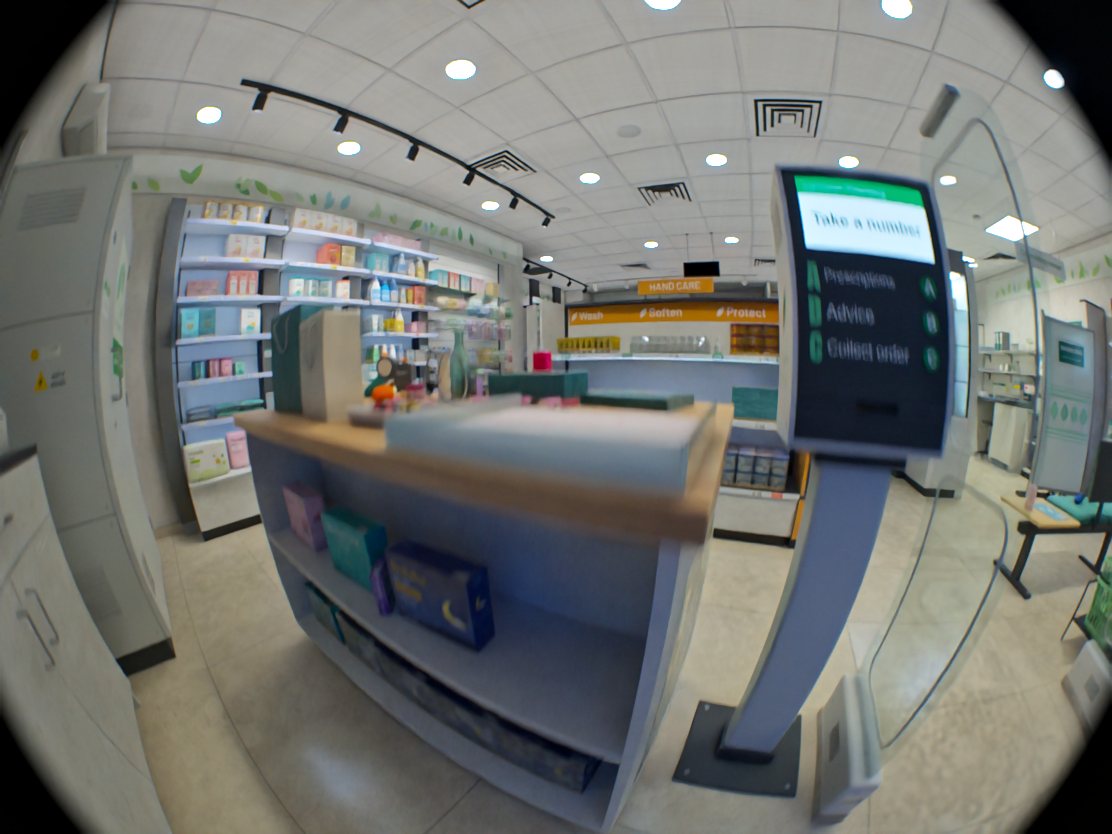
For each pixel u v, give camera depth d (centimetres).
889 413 35.7
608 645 58.6
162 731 34.3
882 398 36.4
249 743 49.9
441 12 86.1
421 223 334.0
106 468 52.7
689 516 22.7
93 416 47.7
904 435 35.1
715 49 107.2
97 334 45.5
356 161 220.2
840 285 36.9
